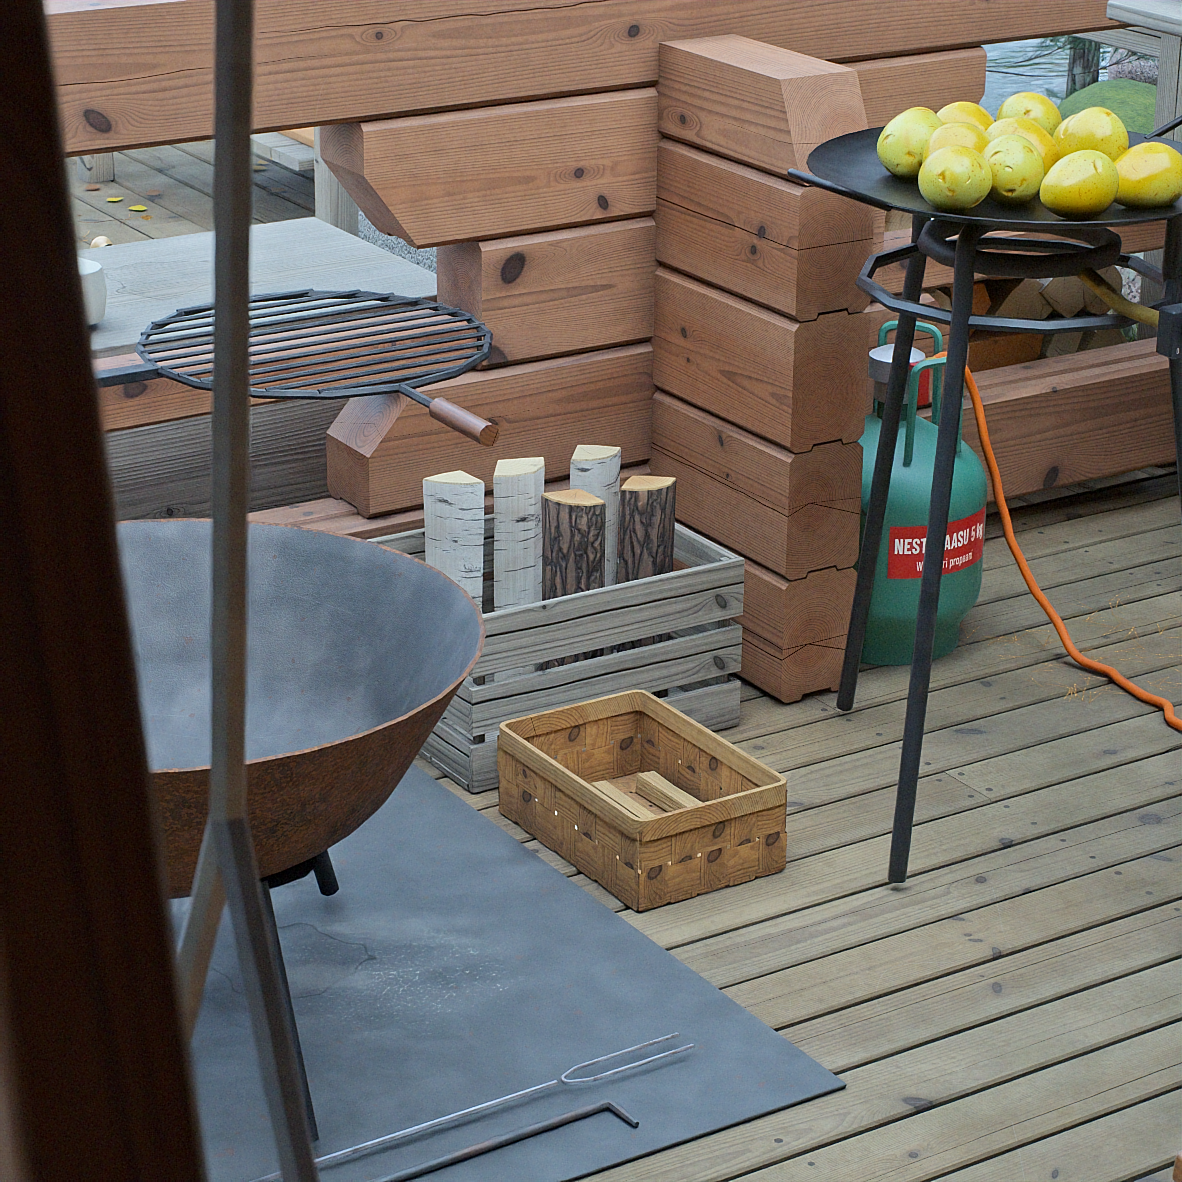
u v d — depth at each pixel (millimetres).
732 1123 2769
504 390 3668
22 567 476
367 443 3609
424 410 3614
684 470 3764
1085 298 4387
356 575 3010
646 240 3712
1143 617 3975
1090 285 3106
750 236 3541
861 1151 2735
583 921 3137
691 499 3763
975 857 3314
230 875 758
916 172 3179
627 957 3064
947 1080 2855
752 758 3276
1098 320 3073
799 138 3437
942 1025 2953
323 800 2623
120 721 487
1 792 478
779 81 3431
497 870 3245
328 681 3000
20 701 478
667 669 3535
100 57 3236
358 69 3414
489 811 3398
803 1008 2981
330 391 3020
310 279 3927
